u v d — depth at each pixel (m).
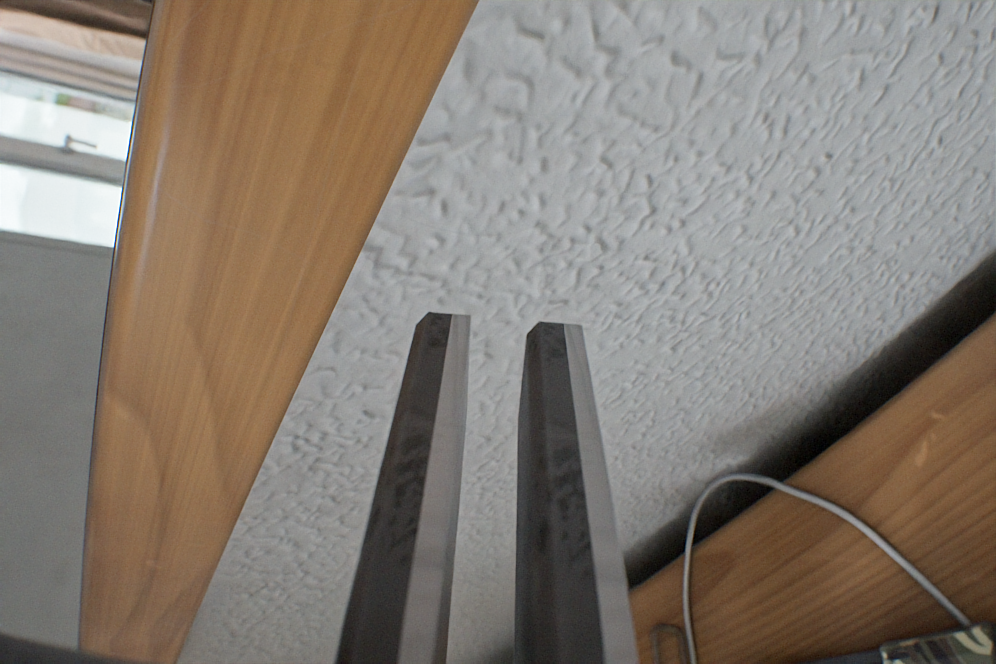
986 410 0.277
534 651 0.056
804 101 0.166
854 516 0.327
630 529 0.432
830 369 0.331
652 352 0.246
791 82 0.159
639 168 0.165
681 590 0.418
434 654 0.053
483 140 0.141
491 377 0.219
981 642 0.248
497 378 0.221
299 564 0.288
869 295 0.277
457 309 0.184
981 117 0.201
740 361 0.281
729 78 0.151
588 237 0.179
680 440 0.331
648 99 0.148
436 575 0.058
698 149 0.167
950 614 0.280
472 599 0.432
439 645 0.061
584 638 0.053
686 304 0.226
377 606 0.054
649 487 0.375
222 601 0.293
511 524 0.342
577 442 0.074
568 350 0.090
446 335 0.091
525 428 0.086
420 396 0.079
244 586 0.287
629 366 0.248
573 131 0.148
